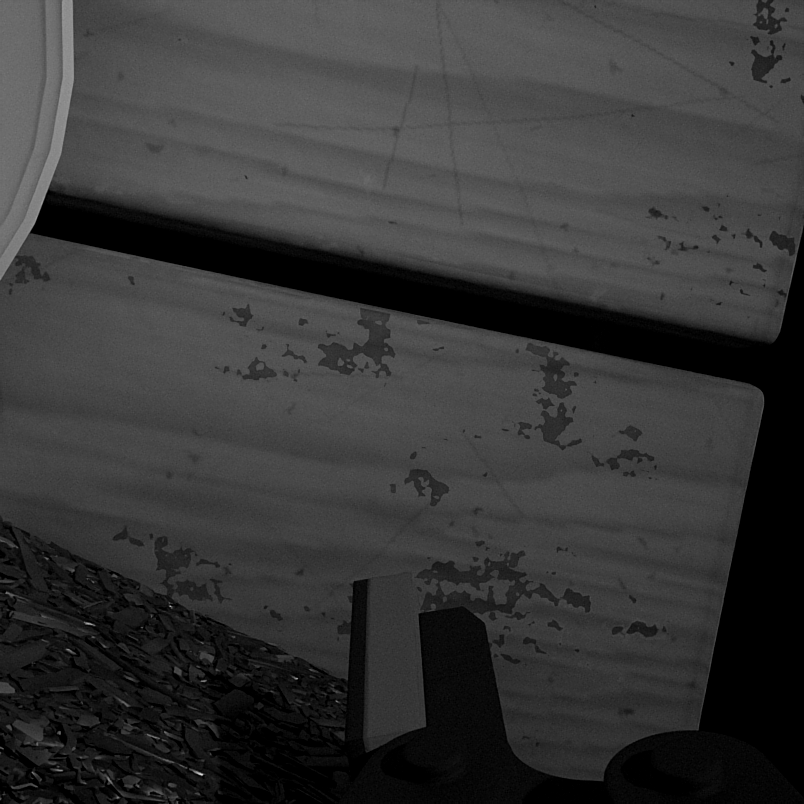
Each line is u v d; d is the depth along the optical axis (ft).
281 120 0.620
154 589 0.621
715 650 3.052
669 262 0.634
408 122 0.624
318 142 0.621
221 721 0.462
